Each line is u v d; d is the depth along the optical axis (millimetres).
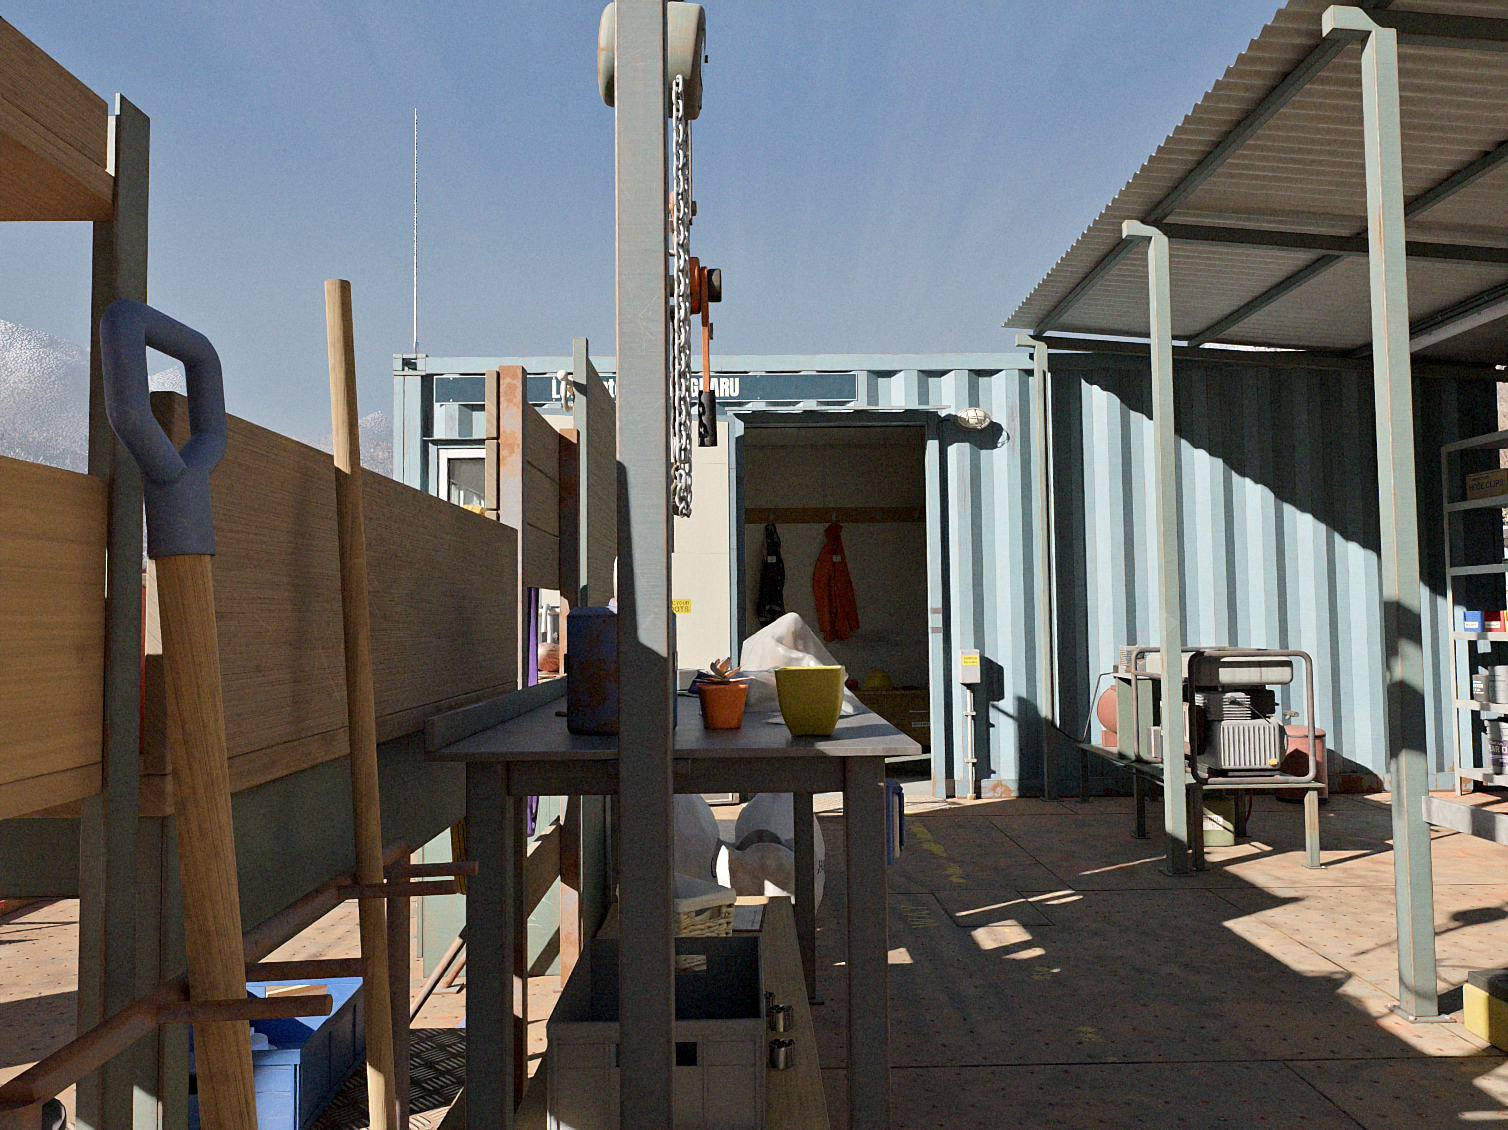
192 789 752
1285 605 6010
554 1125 1490
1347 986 2866
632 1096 1235
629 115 1292
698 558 5765
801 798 2817
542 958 3030
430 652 1561
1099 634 5990
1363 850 4502
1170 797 4120
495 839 1351
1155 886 3946
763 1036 1504
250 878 1010
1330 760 5941
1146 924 3462
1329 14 2768
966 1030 2592
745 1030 1501
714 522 5799
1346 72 3168
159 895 862
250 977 795
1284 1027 2588
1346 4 2853
